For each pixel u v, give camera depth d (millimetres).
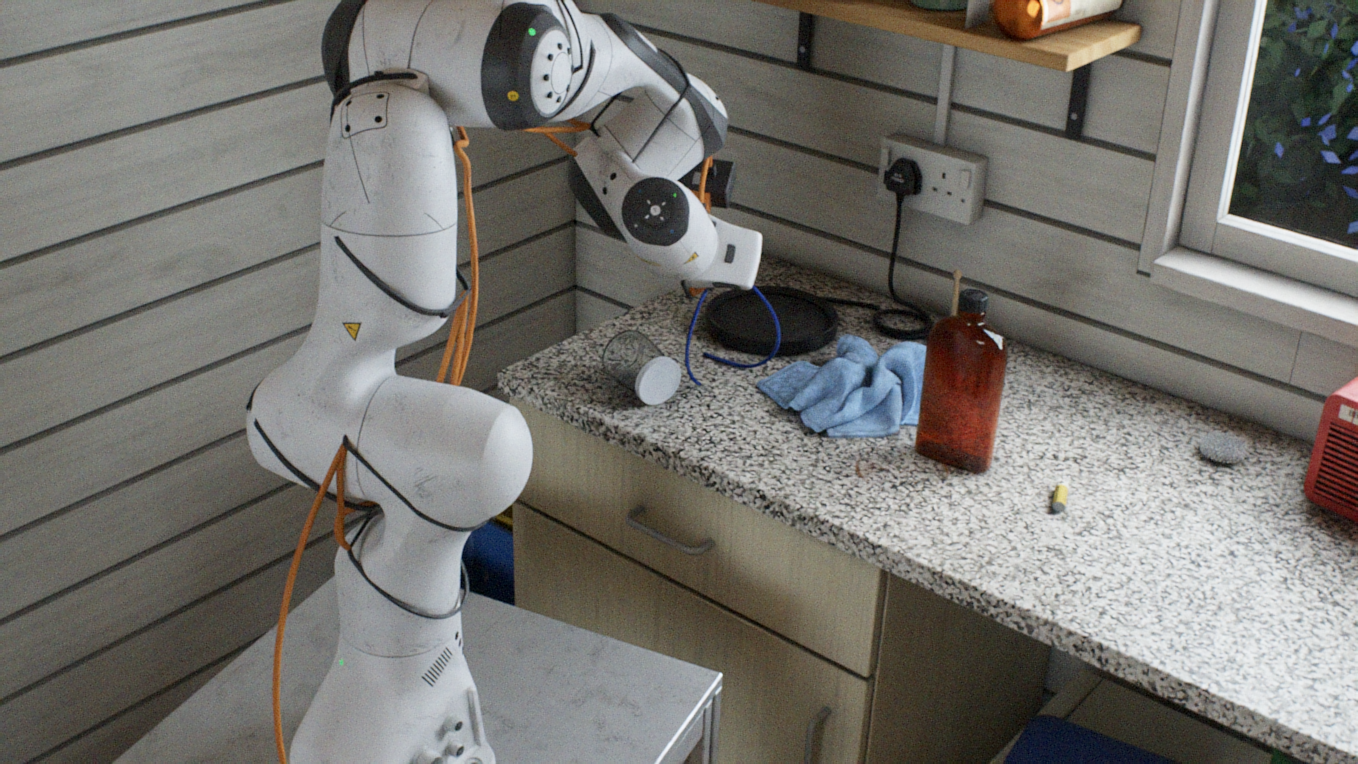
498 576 2527
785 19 2139
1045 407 1889
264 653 1558
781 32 2152
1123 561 1587
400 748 1331
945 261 2097
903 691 1808
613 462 1887
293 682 1518
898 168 2025
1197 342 1881
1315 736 1336
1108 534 1633
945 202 2022
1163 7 1765
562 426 1930
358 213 1179
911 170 2024
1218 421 1863
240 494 2189
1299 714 1364
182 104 1907
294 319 2165
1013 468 1755
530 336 2575
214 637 2236
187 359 2041
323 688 1371
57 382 1894
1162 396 1920
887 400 1848
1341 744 1326
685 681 1534
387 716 1335
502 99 1201
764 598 1787
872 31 2050
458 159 2314
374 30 1230
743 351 2008
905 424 1842
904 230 2126
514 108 1205
